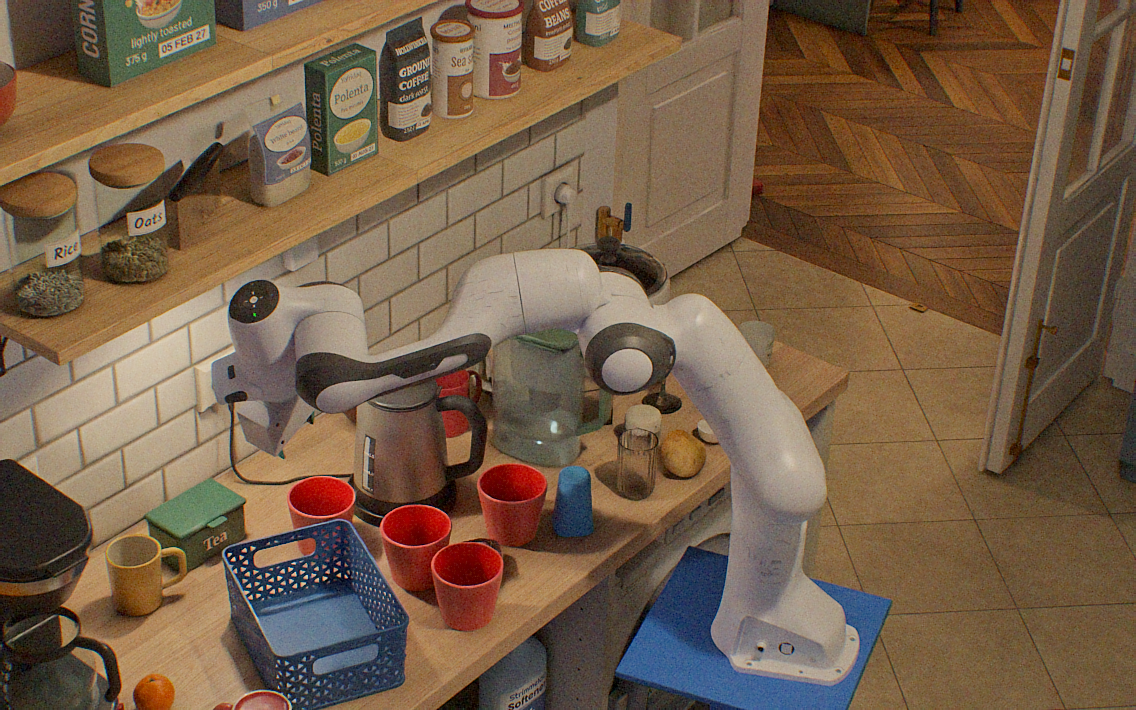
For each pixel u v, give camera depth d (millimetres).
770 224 5968
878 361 5327
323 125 2966
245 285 2626
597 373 2640
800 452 2768
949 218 6027
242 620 2885
